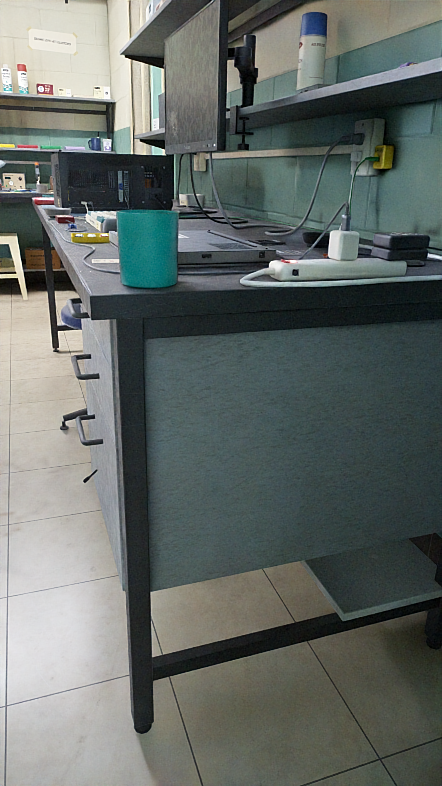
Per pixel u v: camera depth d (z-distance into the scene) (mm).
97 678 1102
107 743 978
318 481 969
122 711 1036
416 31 1139
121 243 715
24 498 1692
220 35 1190
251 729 1009
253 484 926
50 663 1132
